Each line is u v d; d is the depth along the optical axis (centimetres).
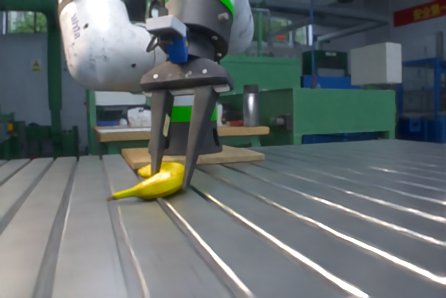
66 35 60.5
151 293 19.2
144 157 69.1
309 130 170.5
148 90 50.1
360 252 24.3
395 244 25.3
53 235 29.9
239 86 255.7
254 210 36.0
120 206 38.0
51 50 627.8
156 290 19.6
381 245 25.3
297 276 21.1
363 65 212.5
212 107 46.7
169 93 48.7
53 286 19.6
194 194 43.5
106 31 59.3
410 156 72.6
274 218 33.1
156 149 45.8
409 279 19.7
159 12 44.2
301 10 609.3
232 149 80.9
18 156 549.1
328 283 21.1
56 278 20.7
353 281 20.0
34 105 715.4
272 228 30.3
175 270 22.3
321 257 23.8
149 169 50.9
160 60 65.1
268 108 188.2
